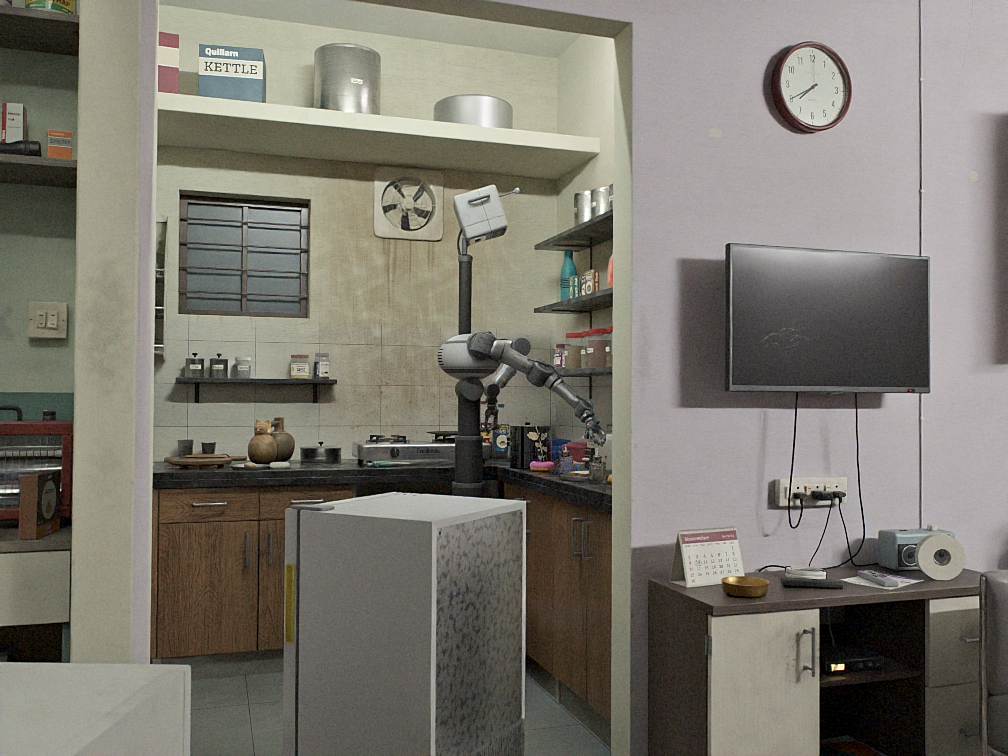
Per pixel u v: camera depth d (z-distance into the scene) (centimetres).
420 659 208.1
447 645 212.9
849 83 280.8
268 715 319.0
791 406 277.1
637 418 260.5
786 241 277.5
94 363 176.9
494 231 351.7
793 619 234.5
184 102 362.5
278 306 439.8
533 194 468.0
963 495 297.7
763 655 231.5
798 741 234.4
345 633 218.7
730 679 228.3
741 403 271.5
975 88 302.0
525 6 251.8
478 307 457.6
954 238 298.2
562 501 326.9
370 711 214.6
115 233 178.5
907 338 275.6
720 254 270.0
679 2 266.9
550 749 289.8
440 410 450.5
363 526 216.7
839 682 241.5
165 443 409.6
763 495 273.4
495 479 394.2
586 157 428.1
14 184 210.5
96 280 177.3
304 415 429.4
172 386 411.0
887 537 274.3
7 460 201.1
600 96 420.0
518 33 441.8
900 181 291.6
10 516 194.3
